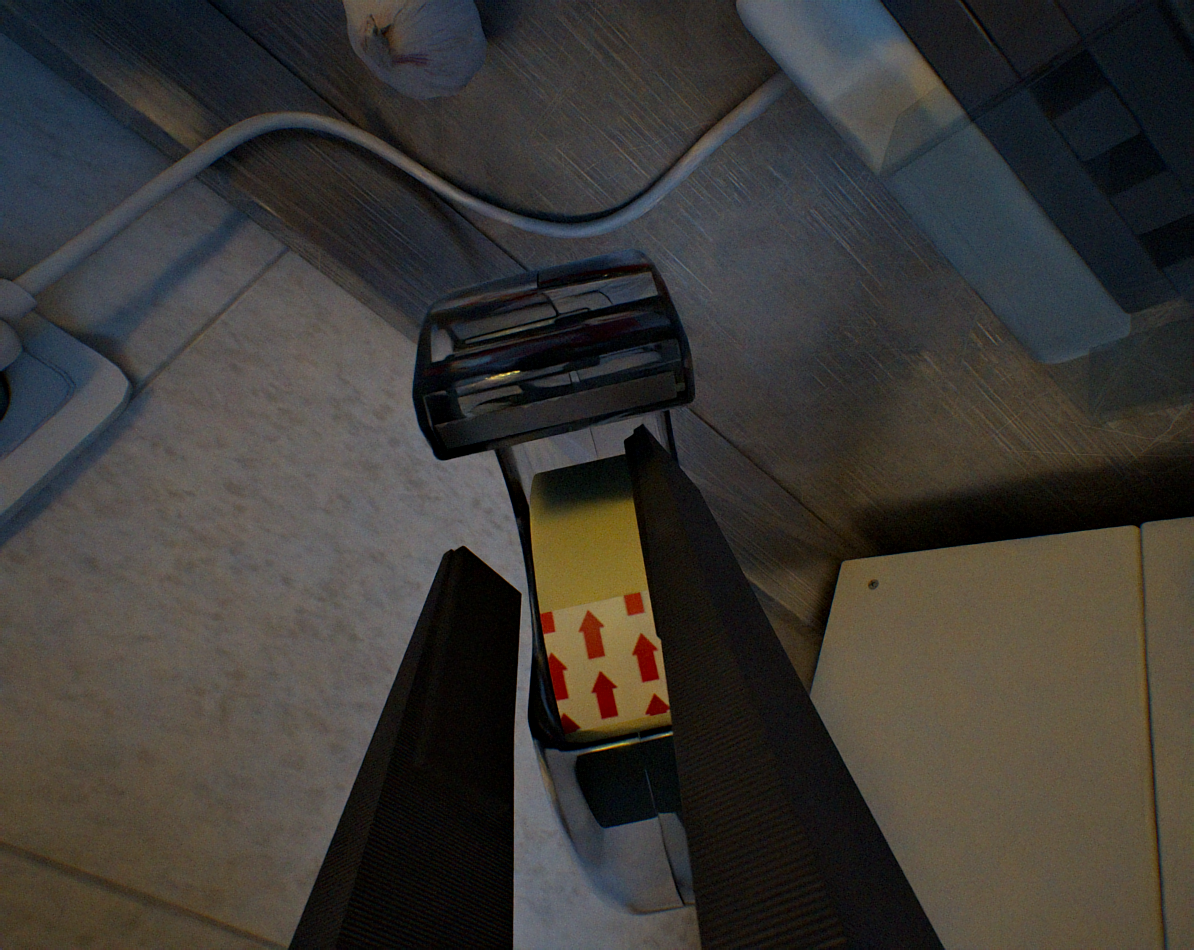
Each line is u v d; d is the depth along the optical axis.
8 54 0.262
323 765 0.254
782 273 0.282
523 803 0.292
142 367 0.257
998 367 0.274
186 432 0.259
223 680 0.244
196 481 0.256
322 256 0.291
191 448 0.258
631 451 0.079
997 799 0.261
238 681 0.247
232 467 0.264
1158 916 0.210
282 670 0.255
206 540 0.253
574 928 0.289
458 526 0.310
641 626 0.078
